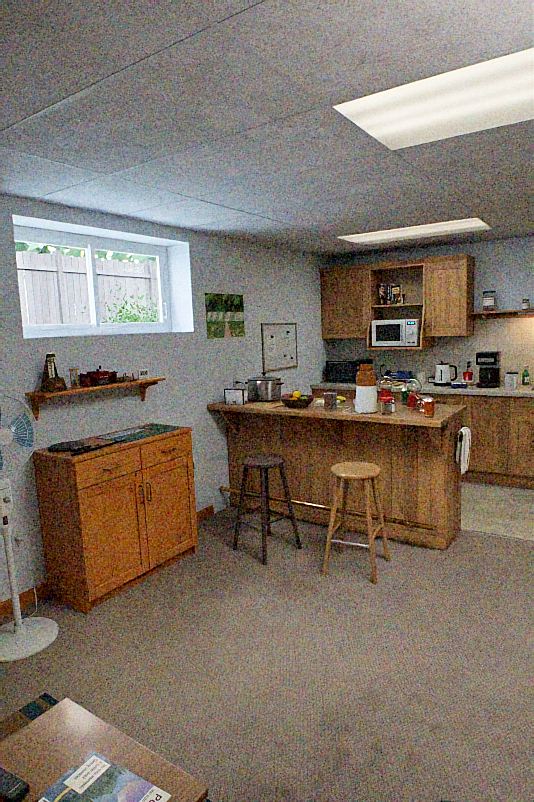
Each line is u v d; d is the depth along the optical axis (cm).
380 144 216.1
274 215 348.9
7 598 279.2
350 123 192.2
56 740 132.7
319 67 149.4
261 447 416.2
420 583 297.7
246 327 452.2
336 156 230.7
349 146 218.1
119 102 167.0
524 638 240.6
